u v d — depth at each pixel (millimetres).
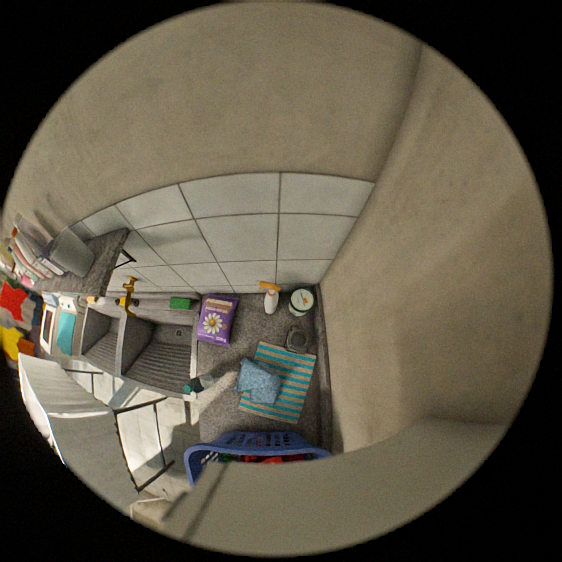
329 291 583
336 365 485
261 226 378
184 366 779
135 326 807
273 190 286
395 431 153
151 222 322
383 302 271
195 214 324
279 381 585
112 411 490
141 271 540
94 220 257
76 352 577
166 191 255
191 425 1076
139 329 841
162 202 277
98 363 587
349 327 415
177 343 959
